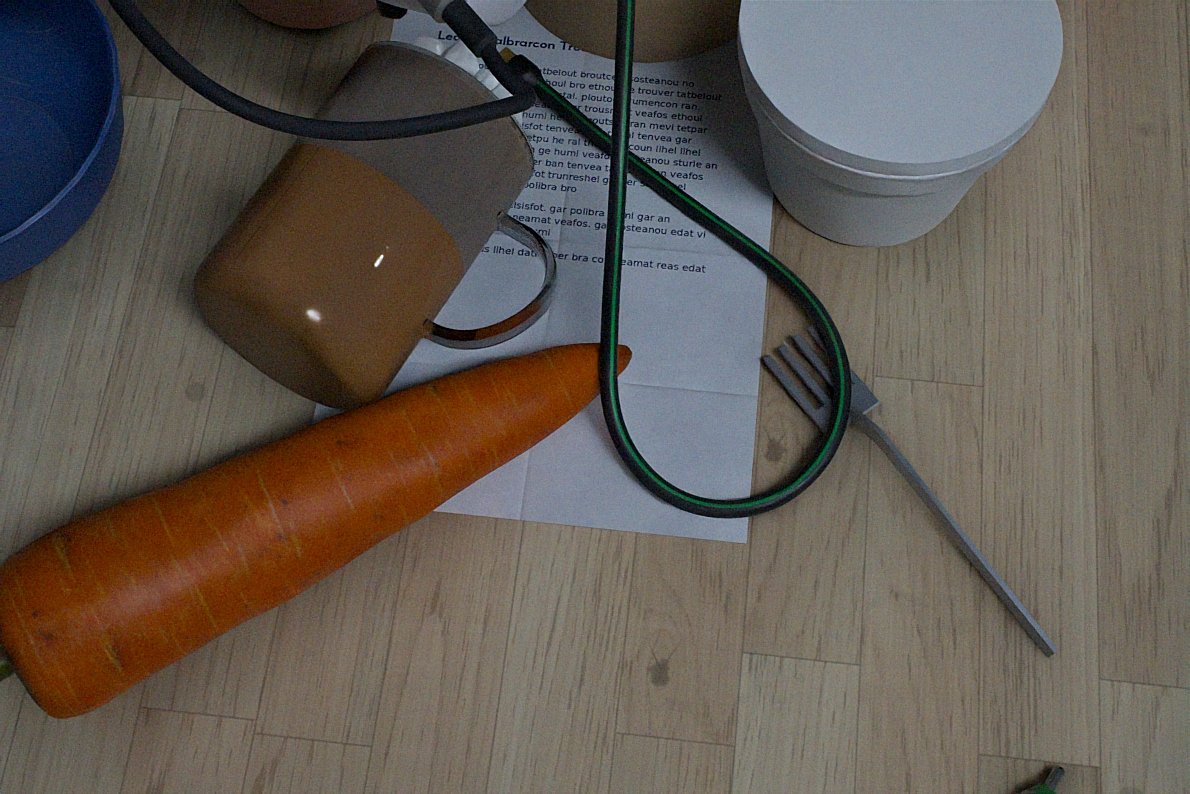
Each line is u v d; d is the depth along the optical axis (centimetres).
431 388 56.7
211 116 66.2
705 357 61.2
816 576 57.6
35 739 55.5
